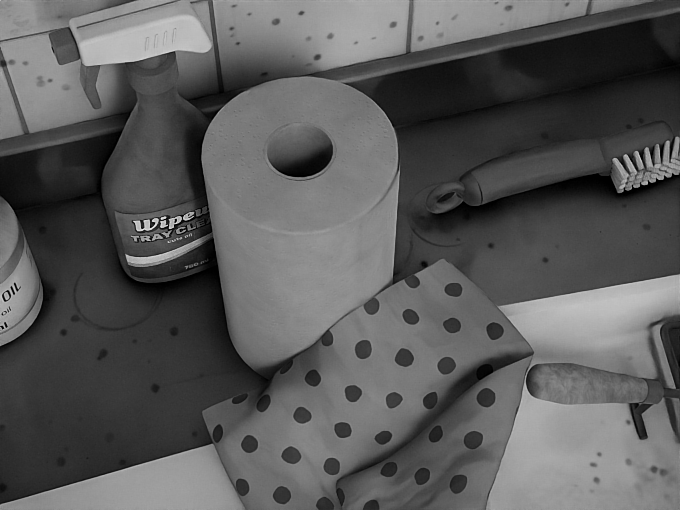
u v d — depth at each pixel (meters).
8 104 0.954
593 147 1.027
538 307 0.922
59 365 0.960
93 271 1.004
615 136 1.030
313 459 0.888
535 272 1.002
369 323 0.866
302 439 0.885
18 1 0.873
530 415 0.932
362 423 0.876
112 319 0.981
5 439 0.927
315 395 0.876
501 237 1.020
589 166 1.028
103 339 0.971
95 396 0.946
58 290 0.995
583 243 1.017
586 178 1.051
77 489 0.894
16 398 0.945
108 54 0.791
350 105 0.824
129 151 0.880
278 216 0.778
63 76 0.946
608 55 1.075
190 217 0.934
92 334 0.974
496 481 0.904
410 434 0.889
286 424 0.883
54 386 0.950
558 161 1.021
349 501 0.871
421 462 0.855
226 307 0.922
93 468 0.915
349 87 0.832
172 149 0.877
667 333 0.936
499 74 1.056
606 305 0.931
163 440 0.927
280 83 0.834
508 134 1.075
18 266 0.917
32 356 0.964
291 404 0.882
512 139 1.073
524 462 0.912
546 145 1.031
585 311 0.931
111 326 0.977
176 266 0.979
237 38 0.962
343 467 0.891
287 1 0.944
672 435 0.923
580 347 0.960
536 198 1.040
